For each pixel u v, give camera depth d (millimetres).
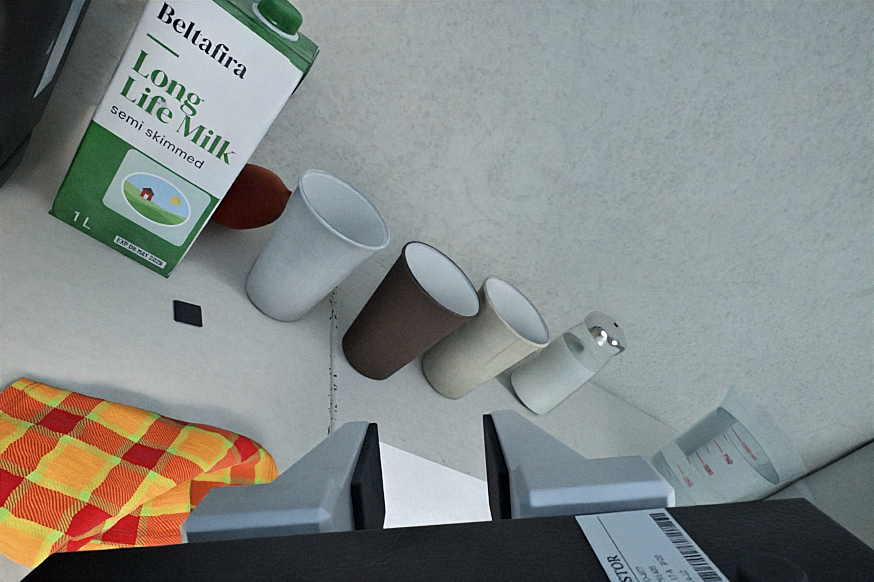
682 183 649
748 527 68
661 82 569
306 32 503
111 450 304
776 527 68
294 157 578
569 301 749
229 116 364
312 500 85
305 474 106
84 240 411
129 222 408
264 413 416
